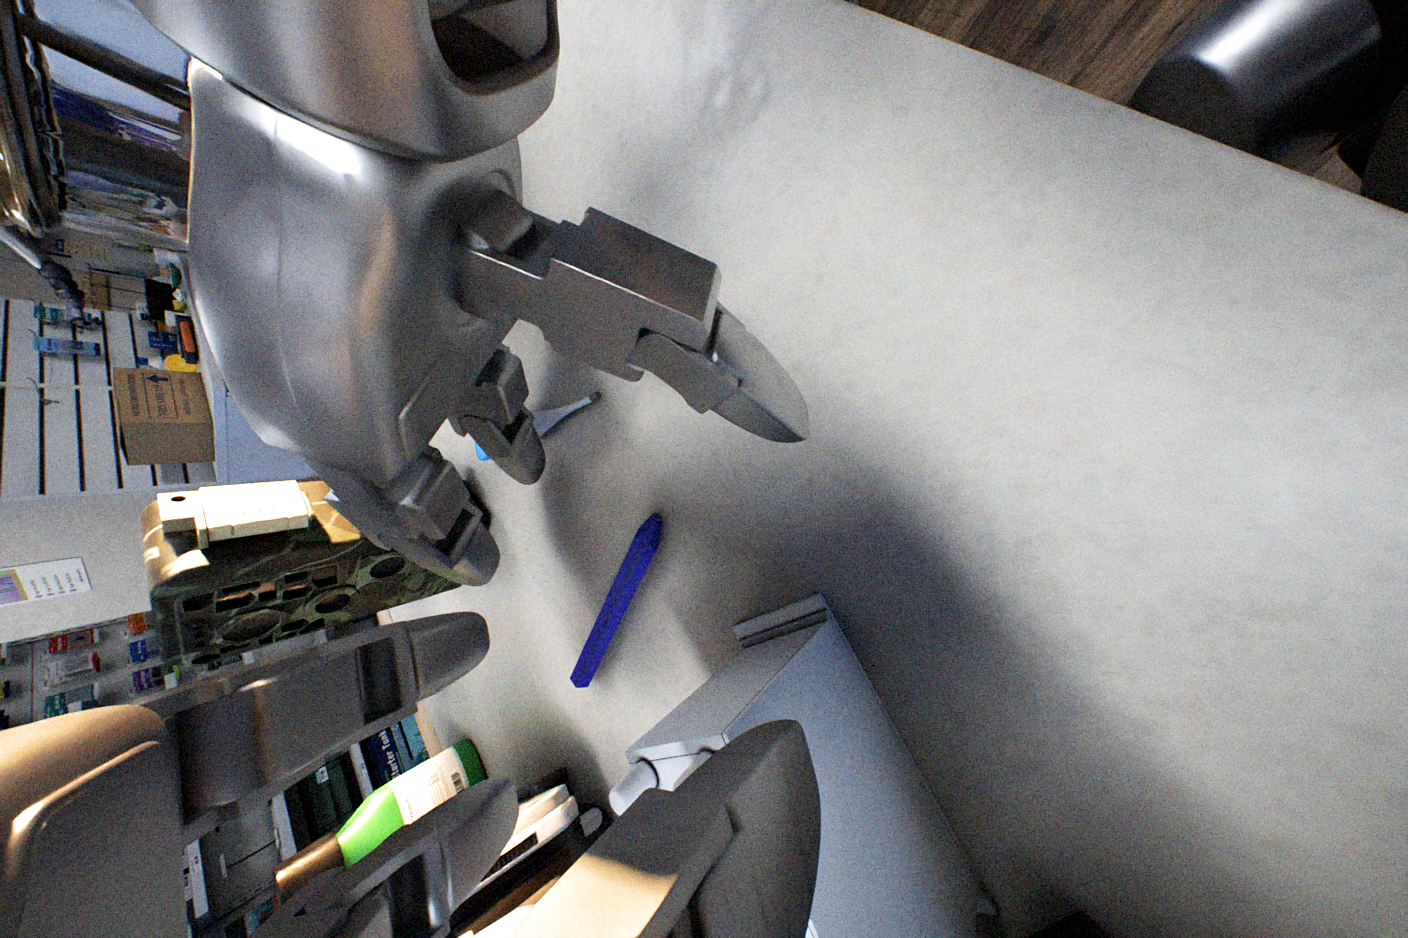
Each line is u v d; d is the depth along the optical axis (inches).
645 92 6.98
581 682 9.01
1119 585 4.03
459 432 7.22
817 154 5.38
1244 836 3.70
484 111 2.46
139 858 2.06
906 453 5.07
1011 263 4.30
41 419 59.35
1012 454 4.44
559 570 9.85
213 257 2.70
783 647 5.41
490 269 3.39
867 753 4.77
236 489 8.12
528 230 3.83
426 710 16.46
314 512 8.52
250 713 3.13
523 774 11.91
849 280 5.28
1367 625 3.21
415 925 4.29
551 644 10.36
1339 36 7.18
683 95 6.53
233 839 82.96
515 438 7.69
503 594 11.64
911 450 5.03
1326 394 3.23
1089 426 4.06
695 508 7.16
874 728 5.11
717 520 6.90
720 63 6.09
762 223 5.93
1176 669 3.85
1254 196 3.35
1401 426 3.05
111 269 108.82
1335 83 7.45
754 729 2.92
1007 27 30.28
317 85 2.04
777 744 2.62
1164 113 9.27
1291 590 3.42
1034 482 4.35
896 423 5.11
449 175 2.87
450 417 6.92
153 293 69.18
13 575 114.41
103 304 100.59
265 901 73.13
